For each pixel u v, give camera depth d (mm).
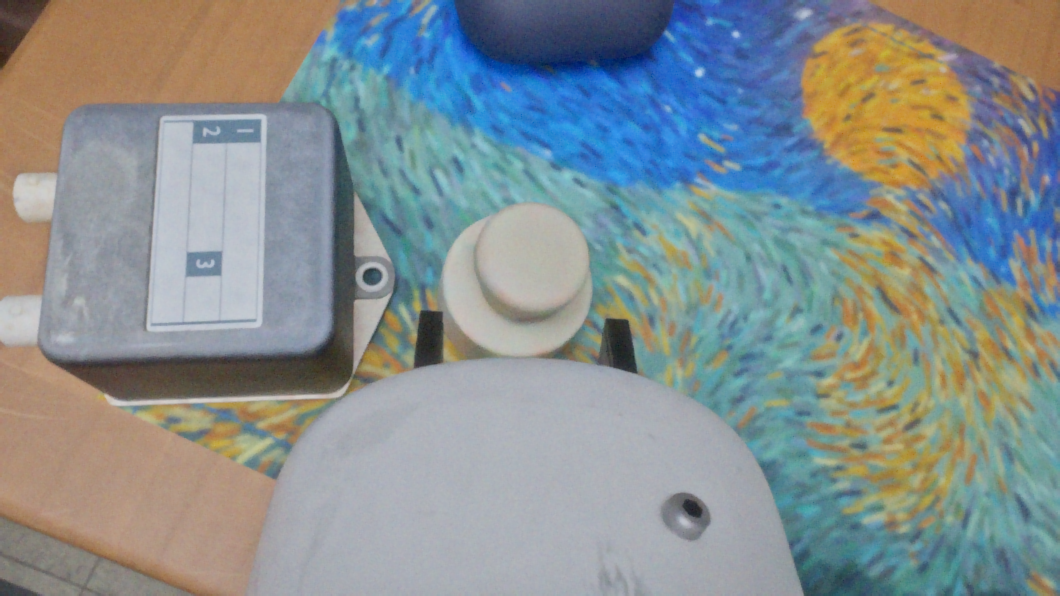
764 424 198
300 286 153
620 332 150
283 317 151
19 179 169
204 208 156
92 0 203
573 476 105
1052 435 208
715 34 225
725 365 200
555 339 177
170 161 158
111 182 156
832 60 229
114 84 198
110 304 149
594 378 120
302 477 116
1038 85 237
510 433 109
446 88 209
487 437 109
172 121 161
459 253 179
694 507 102
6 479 172
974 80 234
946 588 194
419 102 207
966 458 203
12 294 182
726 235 210
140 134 160
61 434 176
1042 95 236
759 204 213
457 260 179
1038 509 202
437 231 198
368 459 111
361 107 204
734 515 109
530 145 208
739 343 202
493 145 207
